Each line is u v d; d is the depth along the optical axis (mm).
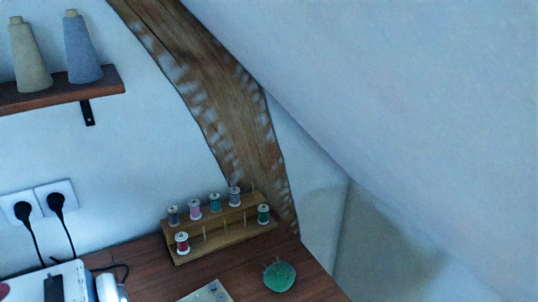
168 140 795
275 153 967
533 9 99
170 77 721
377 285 1209
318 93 430
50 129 663
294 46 334
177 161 834
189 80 740
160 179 837
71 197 741
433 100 208
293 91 556
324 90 394
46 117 648
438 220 574
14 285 426
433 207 509
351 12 191
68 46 536
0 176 655
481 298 821
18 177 675
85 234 814
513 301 688
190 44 701
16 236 731
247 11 354
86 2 587
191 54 715
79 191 754
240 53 642
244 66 762
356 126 430
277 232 880
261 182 998
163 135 783
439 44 153
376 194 1022
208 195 934
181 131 799
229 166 911
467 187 300
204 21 641
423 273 992
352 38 220
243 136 884
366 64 239
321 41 267
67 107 659
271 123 913
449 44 147
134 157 777
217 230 867
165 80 724
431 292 979
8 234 720
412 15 150
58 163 702
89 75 561
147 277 761
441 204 447
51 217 752
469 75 155
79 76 555
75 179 737
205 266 787
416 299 1043
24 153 659
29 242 753
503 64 129
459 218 433
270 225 882
